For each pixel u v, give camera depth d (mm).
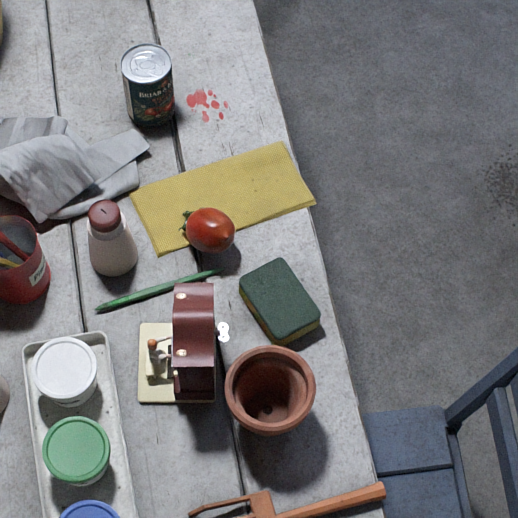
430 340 1676
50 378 1040
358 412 1079
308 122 1871
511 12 1999
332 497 1027
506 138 1856
